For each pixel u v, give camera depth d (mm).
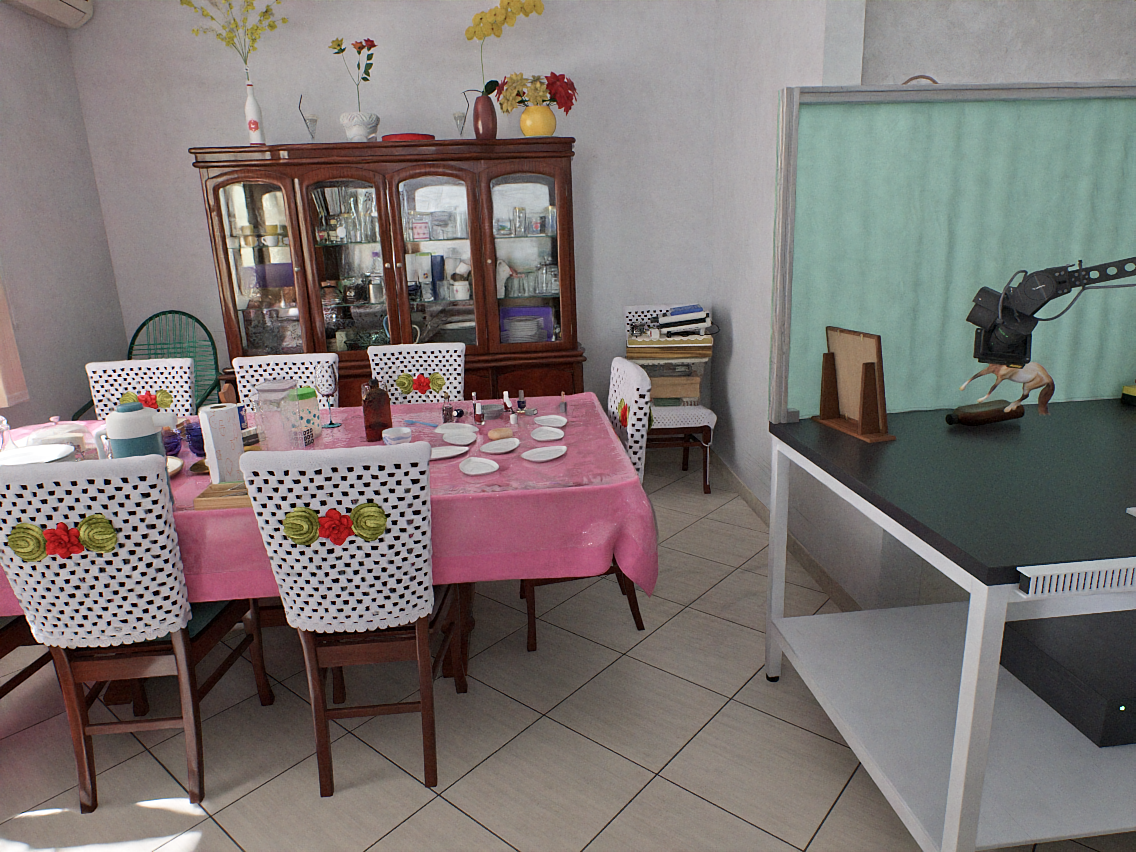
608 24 3975
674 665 2493
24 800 1990
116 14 3763
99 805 1962
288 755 2126
